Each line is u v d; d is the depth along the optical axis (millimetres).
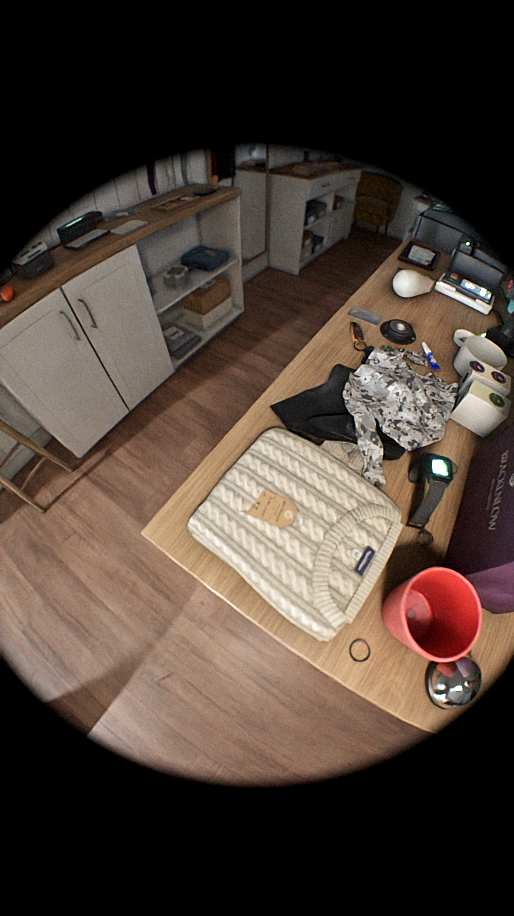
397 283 721
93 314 1123
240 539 385
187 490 476
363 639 368
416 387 535
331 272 2562
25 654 1068
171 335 1806
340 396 531
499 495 354
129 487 1479
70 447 1377
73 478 1503
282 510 402
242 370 1896
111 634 1140
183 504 464
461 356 593
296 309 2242
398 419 524
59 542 1331
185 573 1274
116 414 1542
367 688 338
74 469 1527
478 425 519
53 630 1133
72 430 1337
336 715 1000
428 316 727
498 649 348
